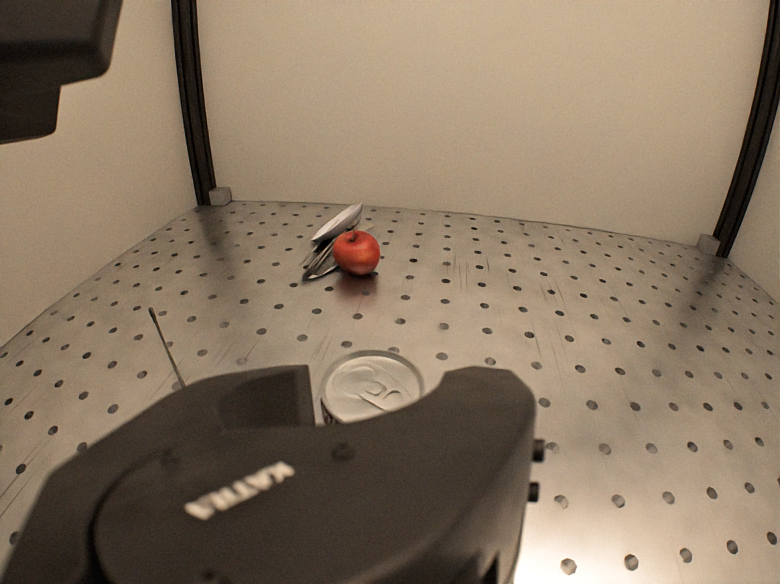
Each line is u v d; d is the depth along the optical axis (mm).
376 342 377
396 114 634
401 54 571
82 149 436
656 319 402
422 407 69
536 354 357
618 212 637
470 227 651
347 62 594
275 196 773
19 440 225
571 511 207
